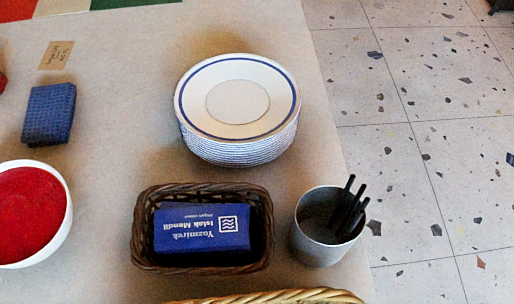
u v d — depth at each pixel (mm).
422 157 1578
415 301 1282
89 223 497
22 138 535
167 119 581
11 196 455
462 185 1510
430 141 1618
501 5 2084
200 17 698
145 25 689
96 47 662
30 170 475
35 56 655
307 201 441
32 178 469
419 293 1296
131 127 574
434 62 1855
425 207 1464
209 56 646
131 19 698
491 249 1370
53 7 722
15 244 425
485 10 2082
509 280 1305
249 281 459
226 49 654
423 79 1797
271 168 538
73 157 548
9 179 468
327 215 485
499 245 1376
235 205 453
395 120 1674
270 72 534
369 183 1520
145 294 451
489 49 1913
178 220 443
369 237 1407
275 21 691
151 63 640
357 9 2054
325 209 472
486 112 1699
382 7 2067
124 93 607
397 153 1589
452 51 1898
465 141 1618
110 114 587
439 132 1642
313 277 461
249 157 499
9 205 449
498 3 1957
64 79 625
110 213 504
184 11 707
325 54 1875
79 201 513
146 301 446
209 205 453
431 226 1424
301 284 457
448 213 1449
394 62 1851
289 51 651
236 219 444
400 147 1603
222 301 382
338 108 1707
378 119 1677
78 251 477
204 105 515
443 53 1889
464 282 1310
